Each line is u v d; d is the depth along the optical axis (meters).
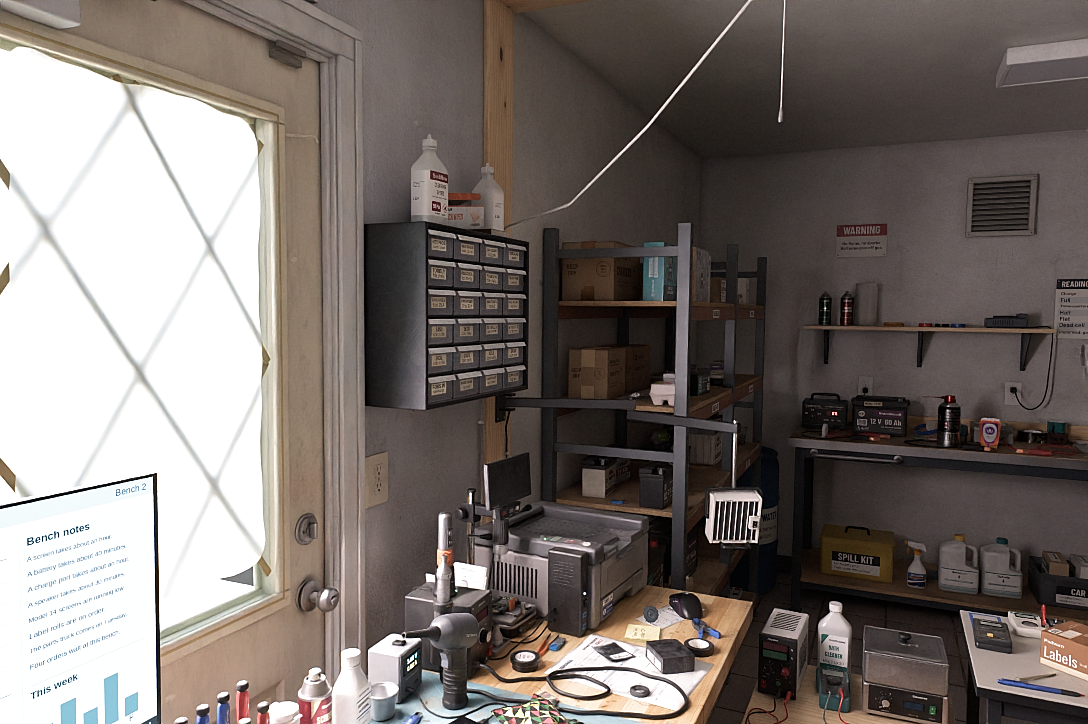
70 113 1.121
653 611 1.788
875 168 4.204
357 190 1.642
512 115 2.283
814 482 4.426
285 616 1.558
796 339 4.422
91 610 0.796
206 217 1.345
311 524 1.590
